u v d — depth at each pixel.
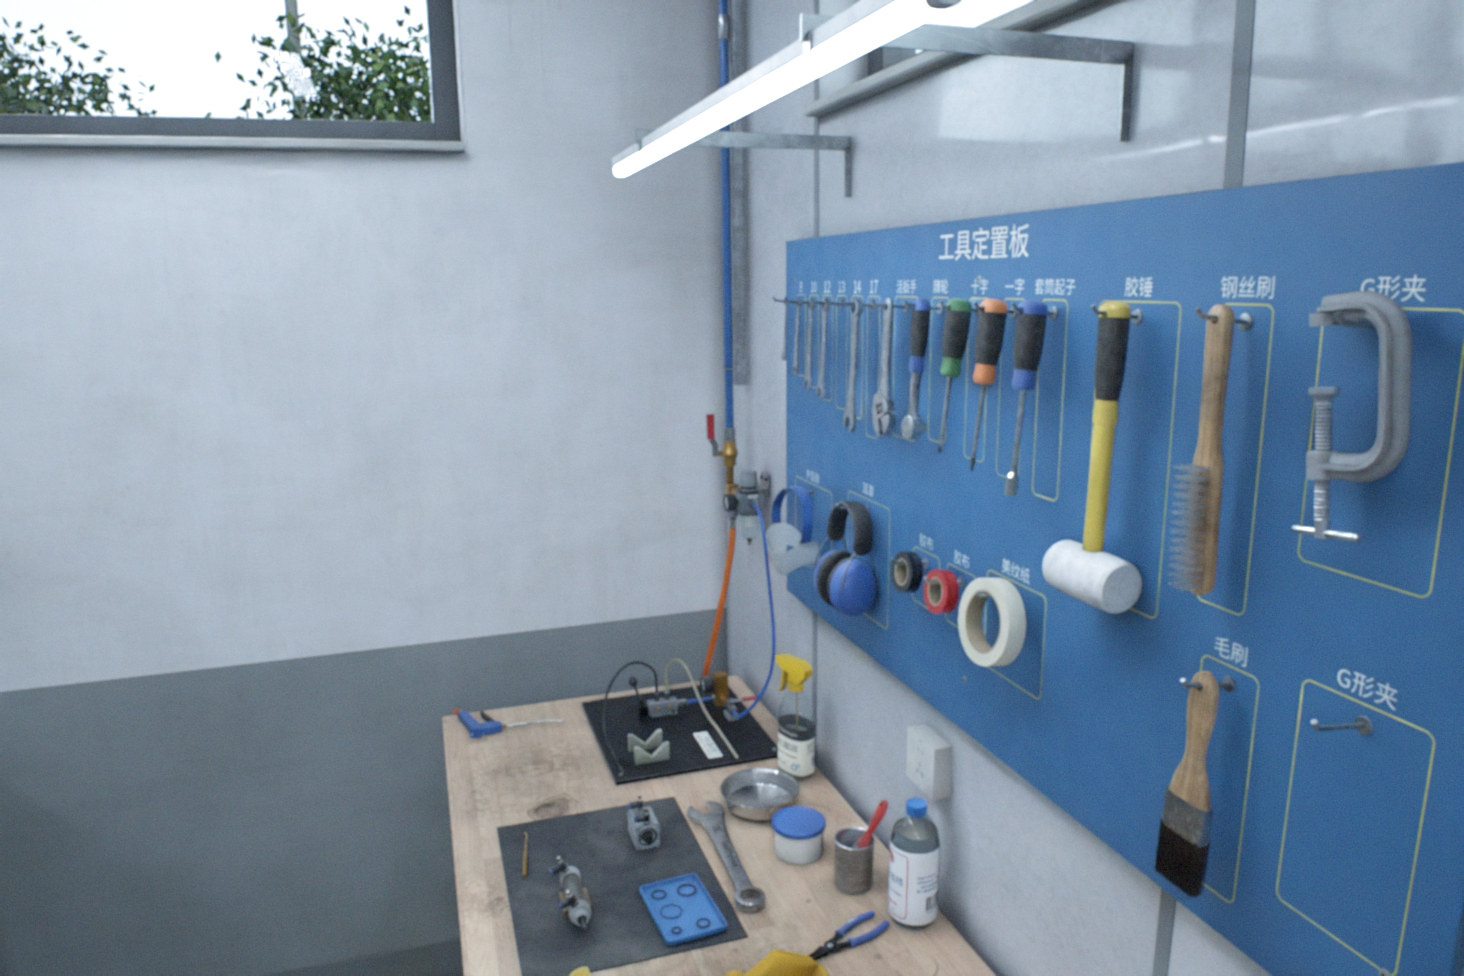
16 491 2.016
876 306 1.548
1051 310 1.122
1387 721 0.755
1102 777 1.099
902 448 1.502
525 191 2.223
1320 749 0.817
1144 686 1.022
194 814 2.255
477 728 2.137
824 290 1.737
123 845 2.218
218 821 2.276
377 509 2.255
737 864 1.633
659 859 1.666
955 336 1.250
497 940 1.465
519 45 2.159
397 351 2.203
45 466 2.025
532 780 1.946
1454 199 0.674
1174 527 0.963
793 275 1.872
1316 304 0.789
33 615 2.071
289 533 2.205
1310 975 0.840
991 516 1.279
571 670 2.479
